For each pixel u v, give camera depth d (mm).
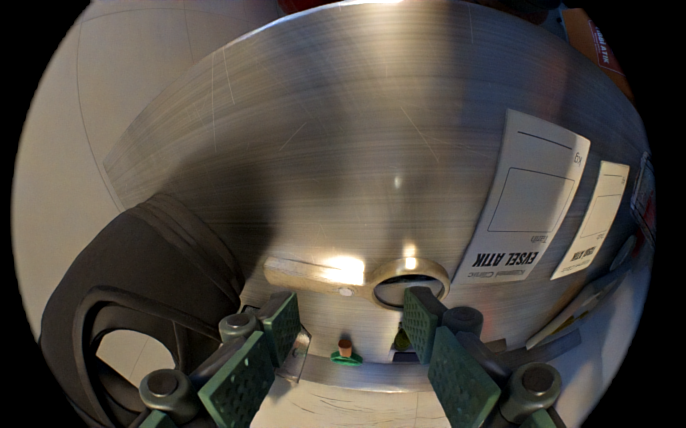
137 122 93
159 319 82
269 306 77
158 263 94
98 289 52
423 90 63
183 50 257
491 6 172
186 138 96
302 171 97
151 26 144
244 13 400
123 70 139
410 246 113
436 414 205
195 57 298
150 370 183
